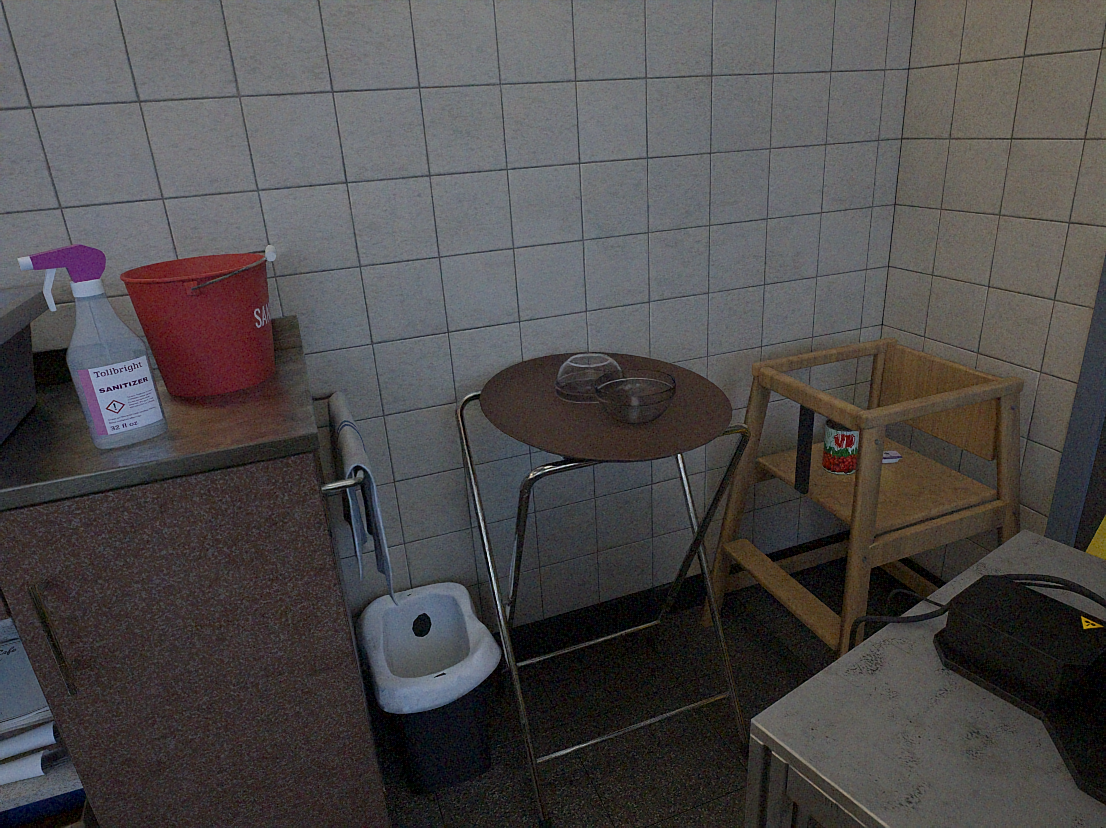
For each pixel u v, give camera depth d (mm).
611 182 1503
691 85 1496
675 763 1505
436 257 1425
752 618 1926
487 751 1490
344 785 1172
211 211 1256
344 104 1276
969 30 1511
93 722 984
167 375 1116
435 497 1595
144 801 1052
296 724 1102
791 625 1890
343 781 1169
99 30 1117
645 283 1608
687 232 1605
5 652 1295
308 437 958
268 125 1244
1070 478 1478
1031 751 561
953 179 1617
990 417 1462
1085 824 501
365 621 1500
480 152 1388
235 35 1184
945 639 669
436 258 1425
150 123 1181
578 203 1492
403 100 1309
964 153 1578
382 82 1286
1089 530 1478
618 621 1899
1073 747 551
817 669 1734
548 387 1422
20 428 1033
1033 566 784
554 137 1429
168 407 1080
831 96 1623
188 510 937
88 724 983
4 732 1127
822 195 1703
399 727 1388
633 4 1399
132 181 1199
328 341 1401
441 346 1487
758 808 634
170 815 1075
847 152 1687
